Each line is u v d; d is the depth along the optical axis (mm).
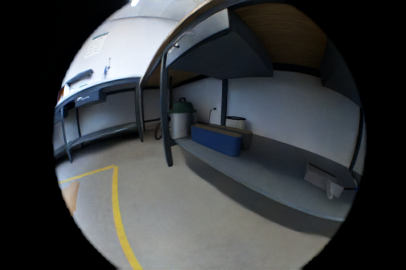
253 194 477
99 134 752
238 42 203
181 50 292
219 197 475
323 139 397
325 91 291
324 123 371
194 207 408
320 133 415
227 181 596
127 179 500
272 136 757
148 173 608
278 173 325
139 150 924
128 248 104
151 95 1623
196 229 295
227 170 365
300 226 190
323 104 343
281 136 694
